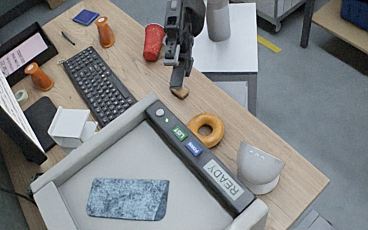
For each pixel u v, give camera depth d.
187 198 0.551
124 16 1.236
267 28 2.117
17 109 0.776
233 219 0.512
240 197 0.505
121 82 0.989
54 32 1.280
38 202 0.569
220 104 0.877
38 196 0.577
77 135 0.709
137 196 0.566
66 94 1.028
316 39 1.968
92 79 1.011
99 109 0.922
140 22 2.440
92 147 0.625
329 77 1.763
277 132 1.619
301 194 0.680
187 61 0.522
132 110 0.660
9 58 1.222
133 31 1.162
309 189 0.682
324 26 1.718
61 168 0.606
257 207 0.486
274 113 1.693
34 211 0.784
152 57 1.023
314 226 0.640
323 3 2.178
